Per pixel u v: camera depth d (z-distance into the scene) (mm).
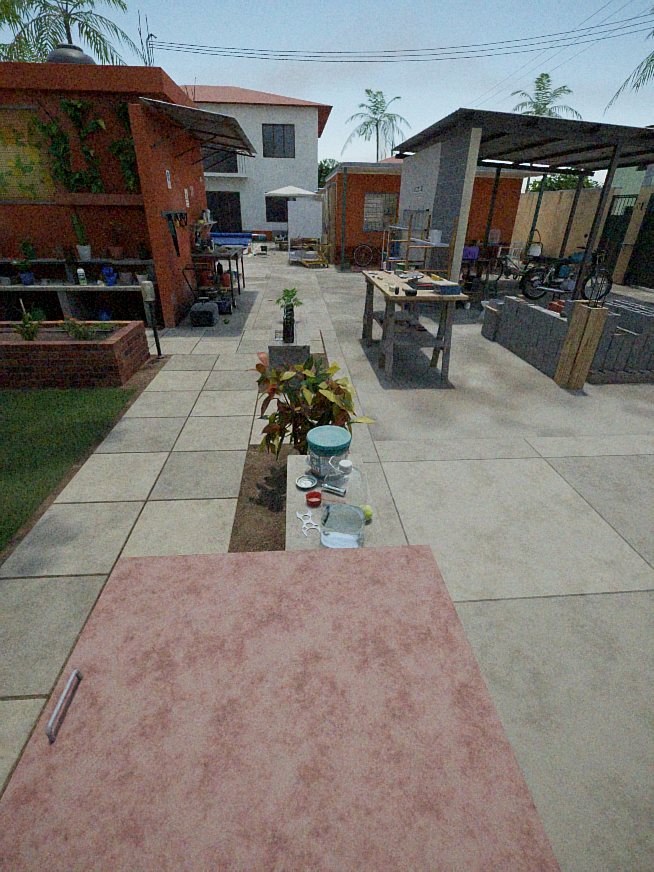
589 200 11890
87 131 5451
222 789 729
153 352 4979
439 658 954
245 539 2208
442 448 3093
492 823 694
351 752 784
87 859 645
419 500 2533
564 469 2869
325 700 867
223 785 735
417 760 774
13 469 2739
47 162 5638
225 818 694
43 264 6250
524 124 6171
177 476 2704
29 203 5831
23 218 5940
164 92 5309
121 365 4038
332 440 1870
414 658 953
